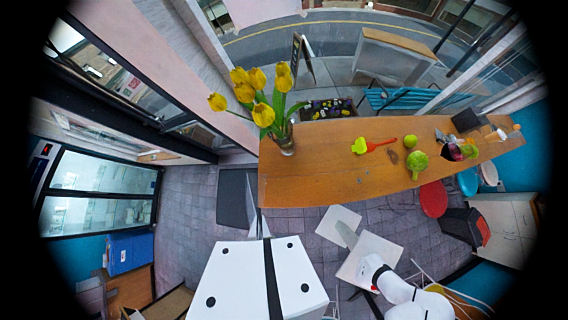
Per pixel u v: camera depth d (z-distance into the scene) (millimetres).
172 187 1590
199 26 199
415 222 837
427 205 462
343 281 764
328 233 1026
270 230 1142
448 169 316
